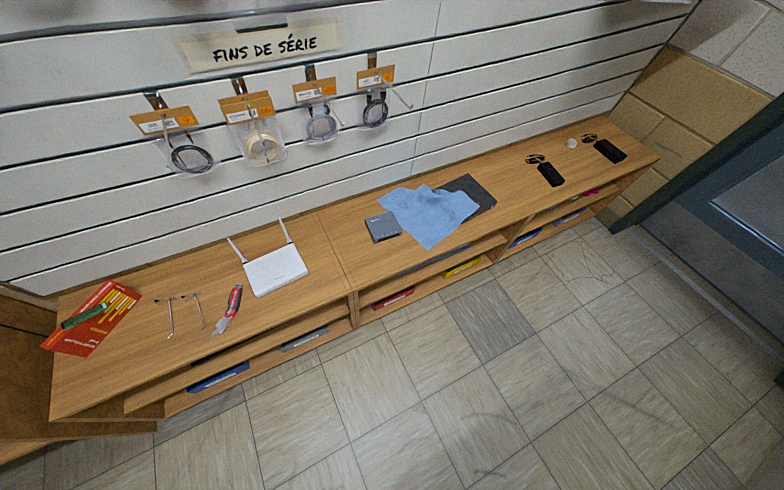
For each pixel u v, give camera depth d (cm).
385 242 105.7
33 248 71.9
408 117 92.6
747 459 122.2
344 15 62.1
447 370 132.7
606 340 144.5
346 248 103.4
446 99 93.9
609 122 153.4
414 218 112.1
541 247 171.9
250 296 92.0
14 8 43.0
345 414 121.1
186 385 97.2
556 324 147.3
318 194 101.7
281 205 97.7
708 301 159.5
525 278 160.3
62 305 87.3
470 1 72.3
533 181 126.9
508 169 130.0
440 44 77.6
